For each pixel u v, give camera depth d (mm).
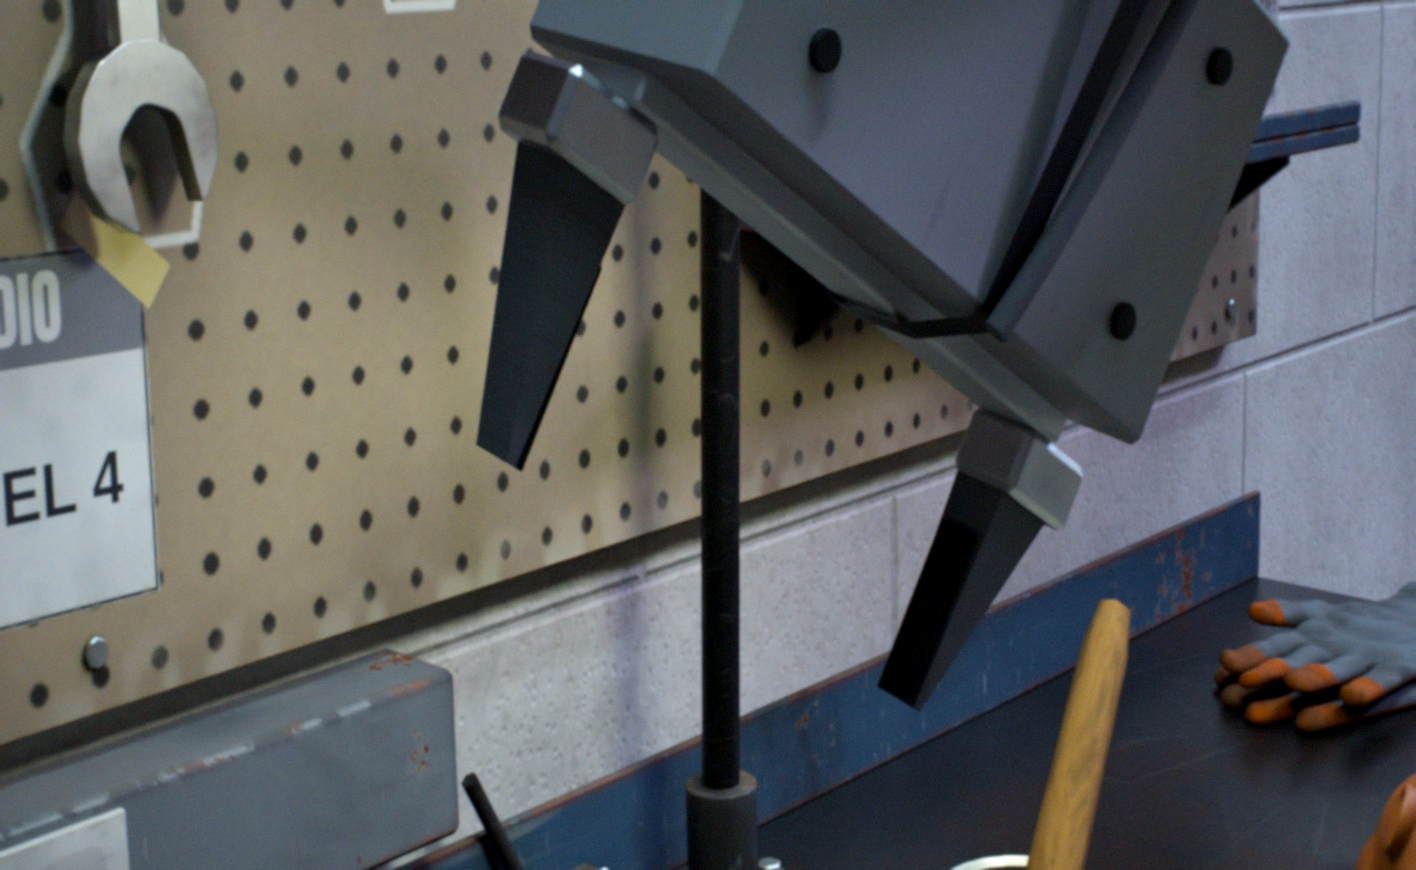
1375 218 1563
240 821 776
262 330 797
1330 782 1075
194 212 769
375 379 840
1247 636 1301
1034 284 362
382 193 834
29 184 719
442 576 878
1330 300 1520
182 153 743
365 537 845
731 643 901
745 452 1016
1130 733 1150
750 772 1034
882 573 1143
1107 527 1316
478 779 887
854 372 1075
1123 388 392
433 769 845
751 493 1023
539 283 331
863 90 336
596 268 336
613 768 997
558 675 963
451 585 882
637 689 1004
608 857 963
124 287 750
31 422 728
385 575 854
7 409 720
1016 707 1194
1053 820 739
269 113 790
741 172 347
